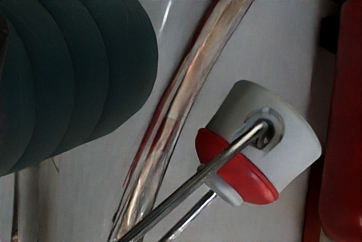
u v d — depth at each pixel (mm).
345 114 991
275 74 1031
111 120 64
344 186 960
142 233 134
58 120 56
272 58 1029
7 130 52
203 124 928
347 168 964
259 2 1016
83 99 59
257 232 988
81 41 58
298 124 152
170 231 183
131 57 63
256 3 1012
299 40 1074
